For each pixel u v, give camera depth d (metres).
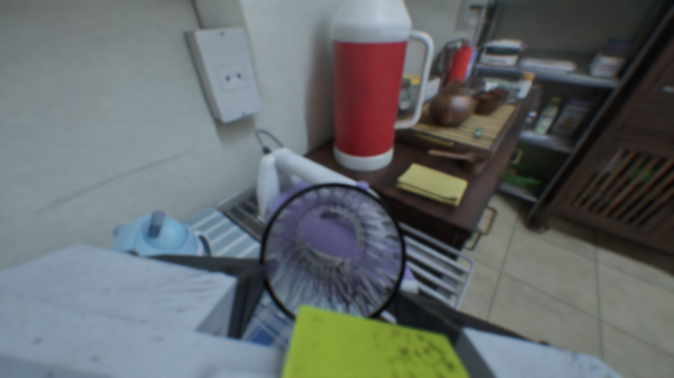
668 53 0.875
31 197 0.274
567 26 1.286
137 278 0.055
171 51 0.322
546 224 1.473
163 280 0.056
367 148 0.498
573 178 1.233
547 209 1.380
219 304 0.055
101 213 0.331
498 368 0.055
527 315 1.080
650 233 1.155
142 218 0.228
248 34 0.392
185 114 0.365
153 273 0.058
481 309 1.102
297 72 0.499
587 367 0.064
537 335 1.015
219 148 0.429
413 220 0.472
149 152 0.348
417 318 0.094
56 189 0.288
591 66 1.182
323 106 0.602
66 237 0.312
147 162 0.350
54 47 0.246
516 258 1.322
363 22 0.365
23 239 0.282
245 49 0.362
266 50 0.427
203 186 0.434
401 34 0.384
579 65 1.329
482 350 0.060
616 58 1.031
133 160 0.336
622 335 1.013
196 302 0.052
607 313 1.085
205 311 0.050
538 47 1.394
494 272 1.254
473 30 1.323
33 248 0.292
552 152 1.599
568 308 1.104
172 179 0.387
